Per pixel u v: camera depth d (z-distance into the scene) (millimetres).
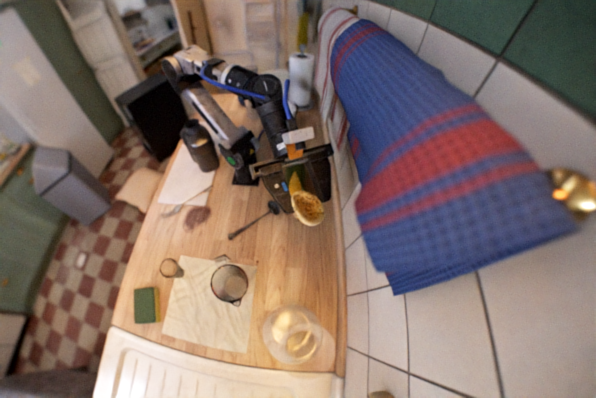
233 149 504
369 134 139
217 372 345
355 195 406
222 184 647
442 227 67
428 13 132
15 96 904
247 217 572
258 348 374
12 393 332
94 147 1841
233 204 600
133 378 336
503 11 61
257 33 1458
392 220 94
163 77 1624
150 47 2165
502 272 76
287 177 586
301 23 999
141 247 537
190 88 452
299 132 249
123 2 1942
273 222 556
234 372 344
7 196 977
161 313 428
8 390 337
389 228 96
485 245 50
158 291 457
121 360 357
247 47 1580
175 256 517
